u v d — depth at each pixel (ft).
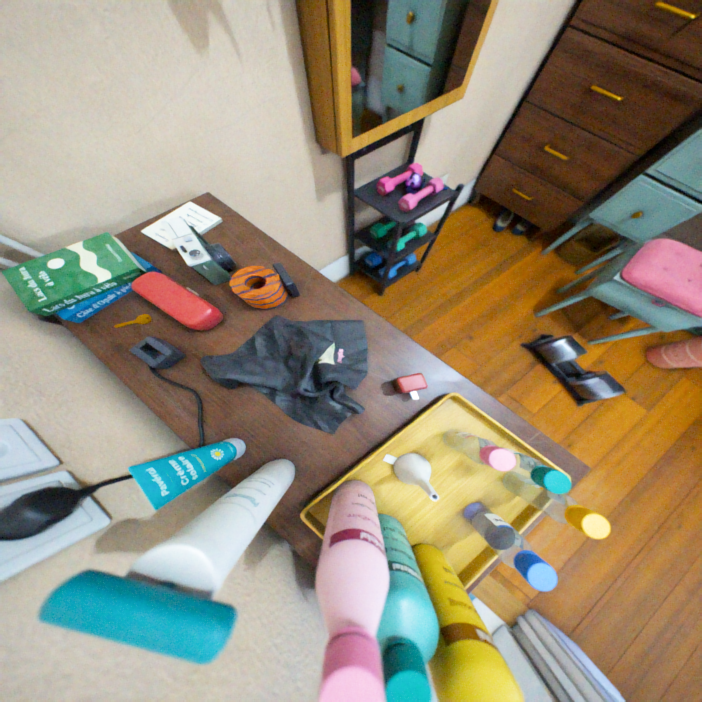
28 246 1.441
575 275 4.447
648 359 4.005
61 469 0.731
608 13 2.277
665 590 3.131
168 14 1.075
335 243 3.356
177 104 1.323
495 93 2.780
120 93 1.176
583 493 3.426
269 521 1.055
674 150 2.600
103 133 1.250
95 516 0.666
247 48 1.307
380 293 4.139
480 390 1.242
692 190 2.740
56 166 1.247
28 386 0.895
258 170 1.885
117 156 1.351
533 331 4.109
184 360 1.244
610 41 2.388
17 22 0.899
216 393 1.202
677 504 3.418
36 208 1.330
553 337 3.765
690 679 2.889
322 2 1.193
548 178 3.587
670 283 2.650
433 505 1.075
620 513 3.367
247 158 1.765
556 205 3.792
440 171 3.440
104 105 1.178
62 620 0.358
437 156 3.108
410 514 1.063
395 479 1.100
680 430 3.709
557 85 2.821
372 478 1.099
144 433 1.094
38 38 0.946
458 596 0.762
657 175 2.817
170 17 1.085
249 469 1.110
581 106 2.832
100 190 1.427
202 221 1.463
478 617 0.710
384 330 1.321
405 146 2.620
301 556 1.108
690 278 2.680
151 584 0.413
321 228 2.913
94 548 0.625
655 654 2.946
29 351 1.043
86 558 0.598
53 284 1.195
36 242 1.448
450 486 1.098
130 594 0.387
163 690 0.504
